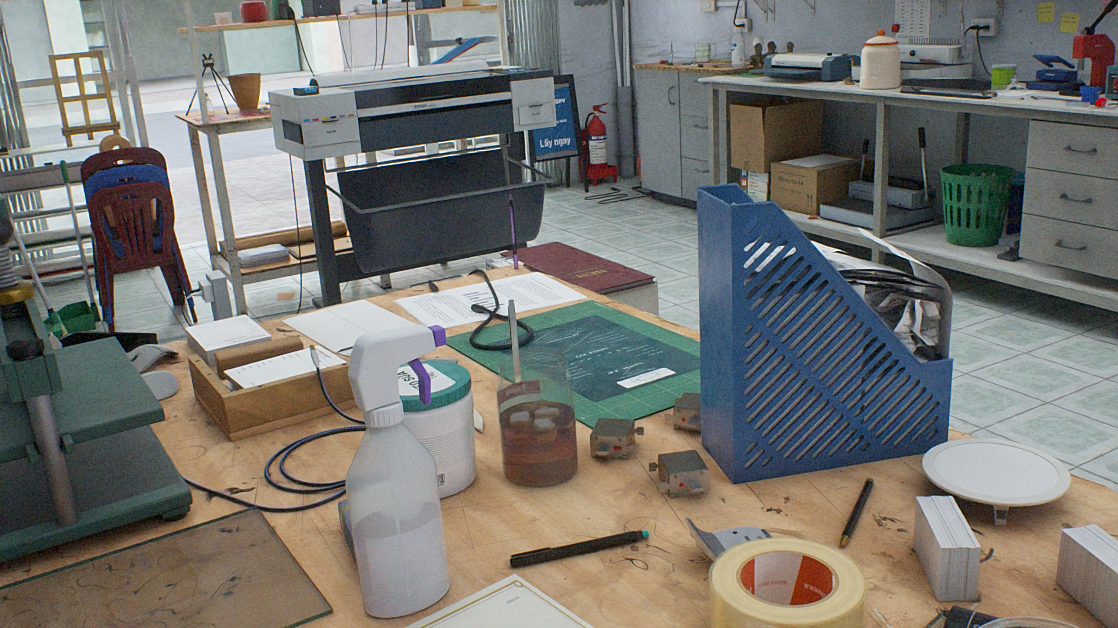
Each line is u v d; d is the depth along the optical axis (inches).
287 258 173.15
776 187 190.11
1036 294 154.21
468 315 66.84
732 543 36.62
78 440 40.04
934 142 180.38
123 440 47.34
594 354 57.96
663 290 168.49
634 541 38.40
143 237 160.10
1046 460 39.93
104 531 41.69
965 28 169.37
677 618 33.63
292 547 39.60
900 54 171.04
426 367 44.25
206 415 53.14
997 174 159.19
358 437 49.29
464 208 147.22
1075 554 32.71
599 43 258.90
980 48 167.58
